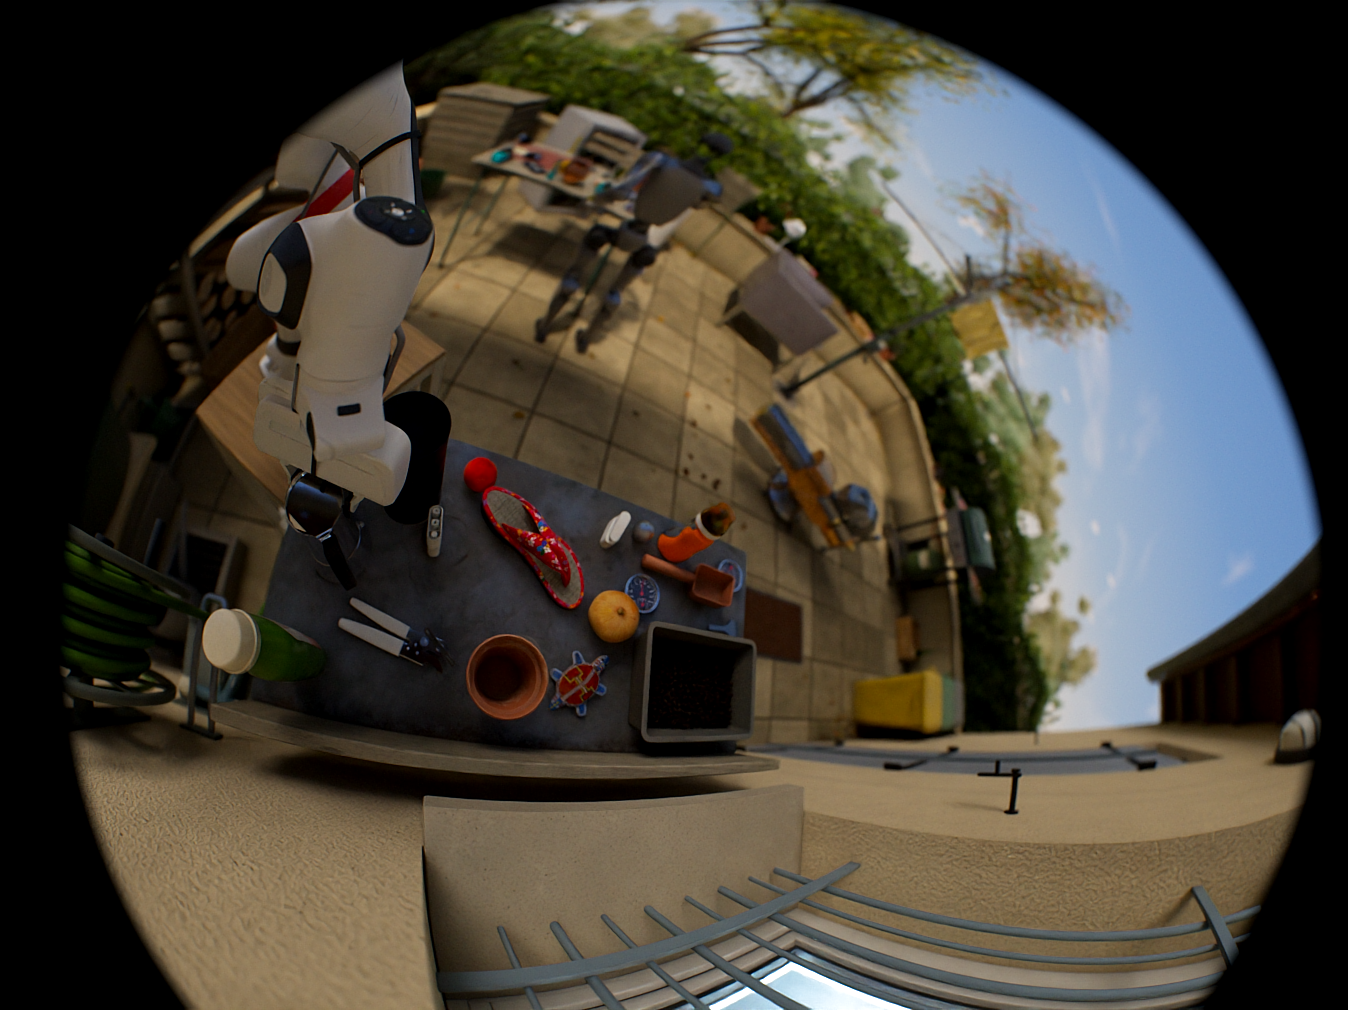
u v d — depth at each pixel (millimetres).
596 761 516
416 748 357
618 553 695
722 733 707
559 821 364
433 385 622
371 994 76
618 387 1754
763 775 1003
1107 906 180
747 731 738
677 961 394
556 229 1552
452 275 1148
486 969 257
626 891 387
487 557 541
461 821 299
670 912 414
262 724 221
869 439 3943
